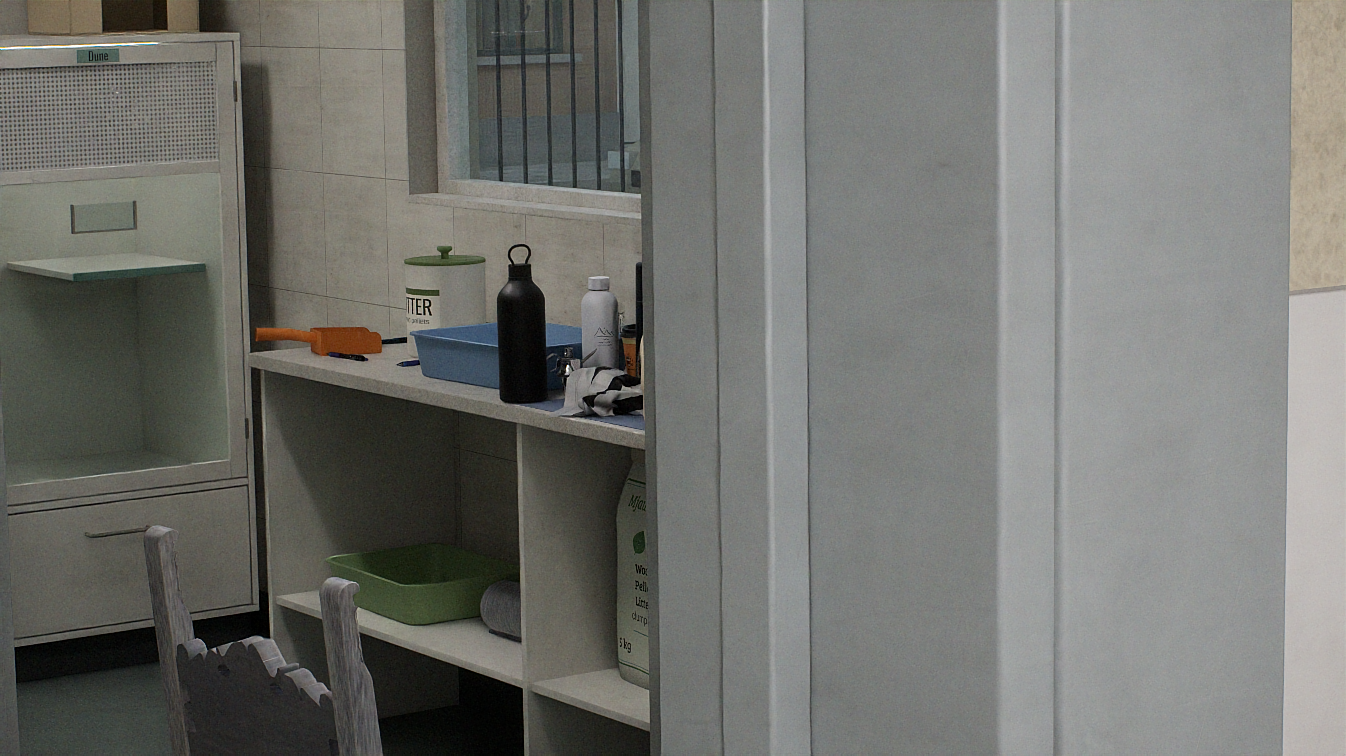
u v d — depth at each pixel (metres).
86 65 7.072
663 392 0.731
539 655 5.768
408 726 6.719
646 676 5.681
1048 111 0.629
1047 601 0.643
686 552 0.729
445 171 6.911
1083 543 0.643
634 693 5.666
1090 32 0.629
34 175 7.023
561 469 5.754
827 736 0.689
